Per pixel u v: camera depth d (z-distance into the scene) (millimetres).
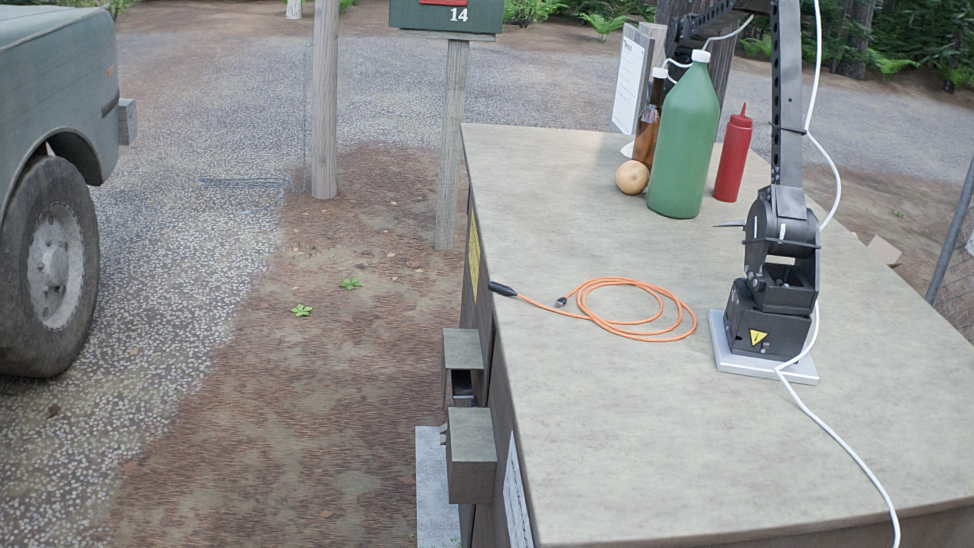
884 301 1074
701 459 711
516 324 921
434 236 3533
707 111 1196
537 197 1321
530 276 1041
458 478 1146
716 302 1021
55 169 2094
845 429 767
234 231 3388
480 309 1457
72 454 1922
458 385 1442
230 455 2039
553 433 735
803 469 702
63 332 2217
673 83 1445
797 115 861
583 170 1483
